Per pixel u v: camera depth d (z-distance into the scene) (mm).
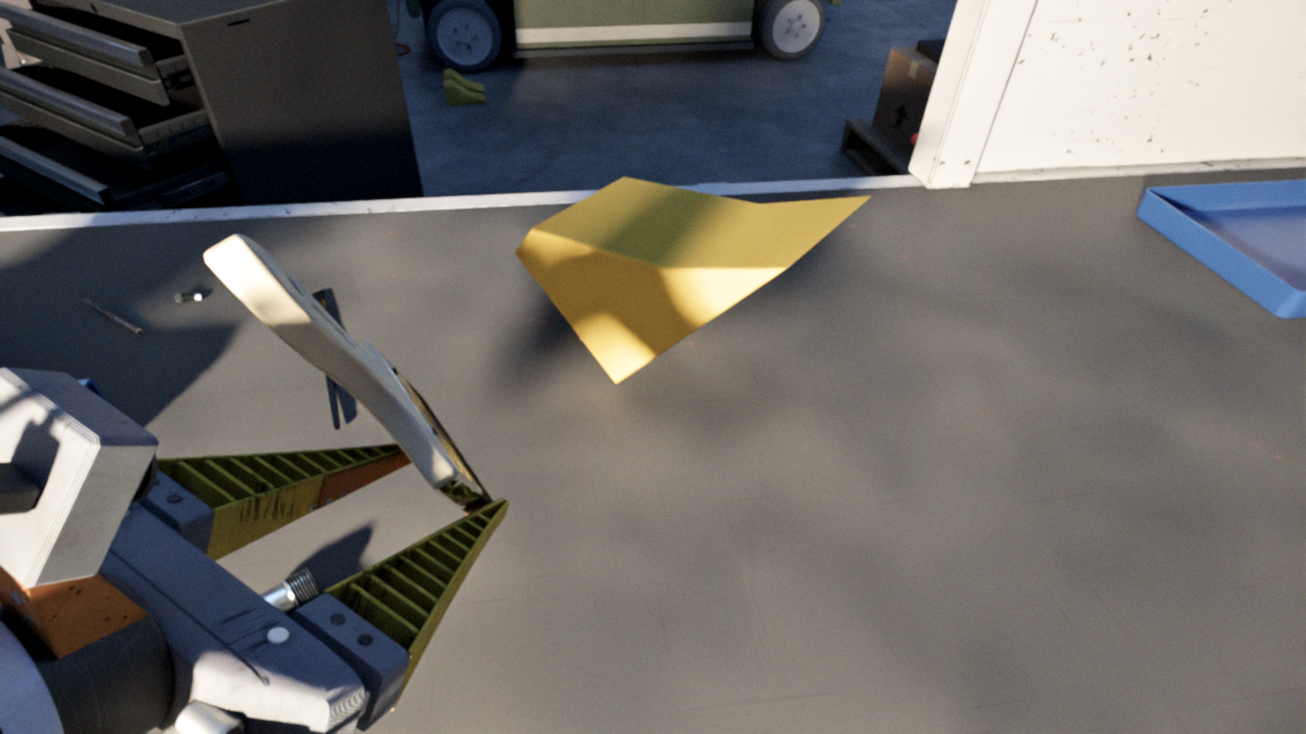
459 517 487
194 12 1631
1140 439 562
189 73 1632
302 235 763
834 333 656
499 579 451
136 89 1636
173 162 1904
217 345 619
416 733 379
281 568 453
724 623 432
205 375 589
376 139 2124
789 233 465
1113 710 398
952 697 401
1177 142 935
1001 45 777
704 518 492
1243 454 552
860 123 3219
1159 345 656
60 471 147
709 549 472
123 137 1634
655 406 576
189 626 196
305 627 220
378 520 483
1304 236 813
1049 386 608
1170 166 959
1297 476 536
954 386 604
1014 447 551
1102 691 406
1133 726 392
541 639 421
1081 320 682
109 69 1653
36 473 149
